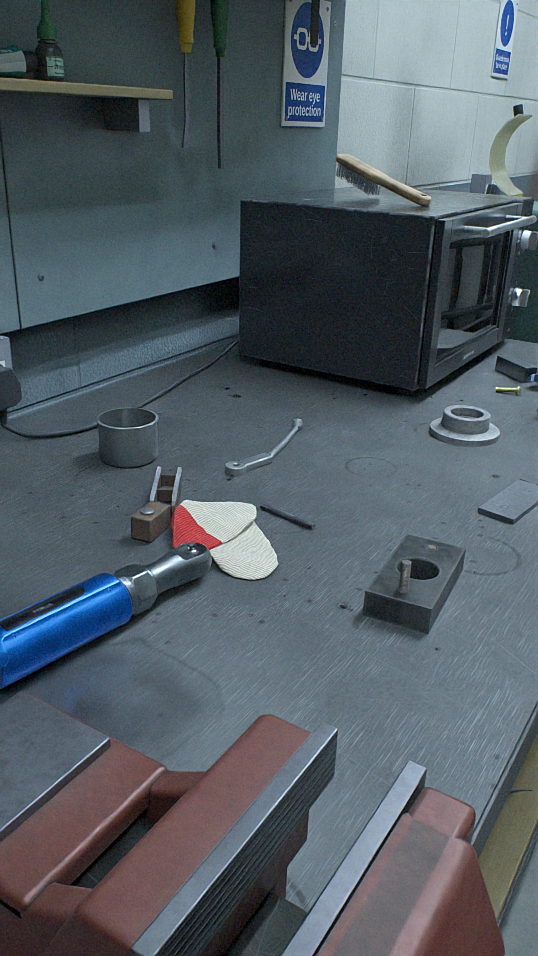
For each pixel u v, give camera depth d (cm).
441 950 24.6
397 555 69.9
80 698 55.1
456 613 66.2
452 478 91.4
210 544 74.1
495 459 97.0
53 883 30.6
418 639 62.7
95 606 59.1
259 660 59.6
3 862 31.1
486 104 225.9
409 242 108.0
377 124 173.3
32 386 108.0
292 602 66.9
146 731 52.4
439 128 202.1
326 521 80.6
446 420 102.8
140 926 24.1
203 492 85.9
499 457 97.6
